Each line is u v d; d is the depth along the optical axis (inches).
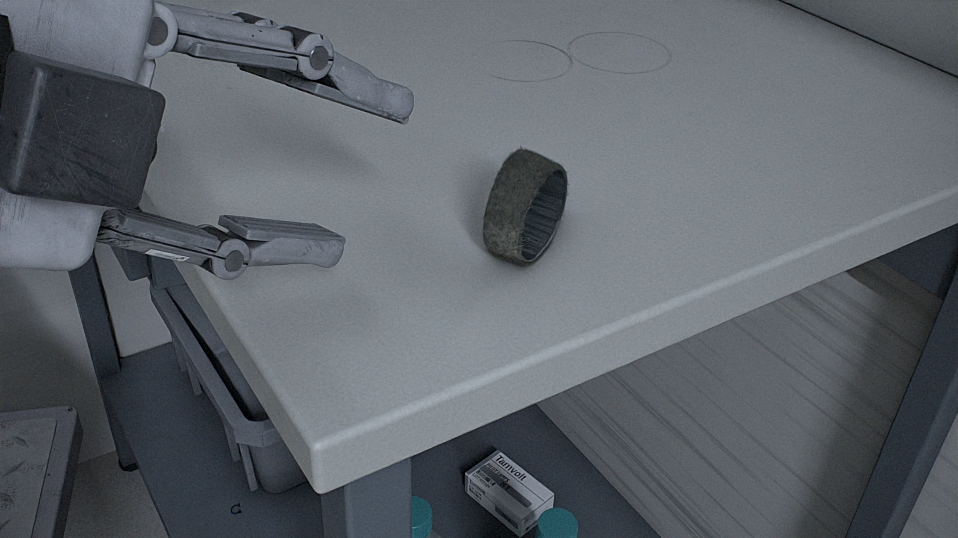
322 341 16.09
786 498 37.98
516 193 17.02
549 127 22.70
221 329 17.33
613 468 48.88
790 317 34.86
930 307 29.54
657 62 26.03
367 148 21.56
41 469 28.00
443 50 26.18
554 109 23.49
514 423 51.93
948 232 26.72
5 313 50.88
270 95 23.56
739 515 40.94
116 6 9.70
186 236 12.15
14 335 51.85
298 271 17.68
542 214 18.77
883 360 31.74
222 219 13.26
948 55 25.85
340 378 15.37
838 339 33.17
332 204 19.60
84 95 8.89
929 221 21.09
